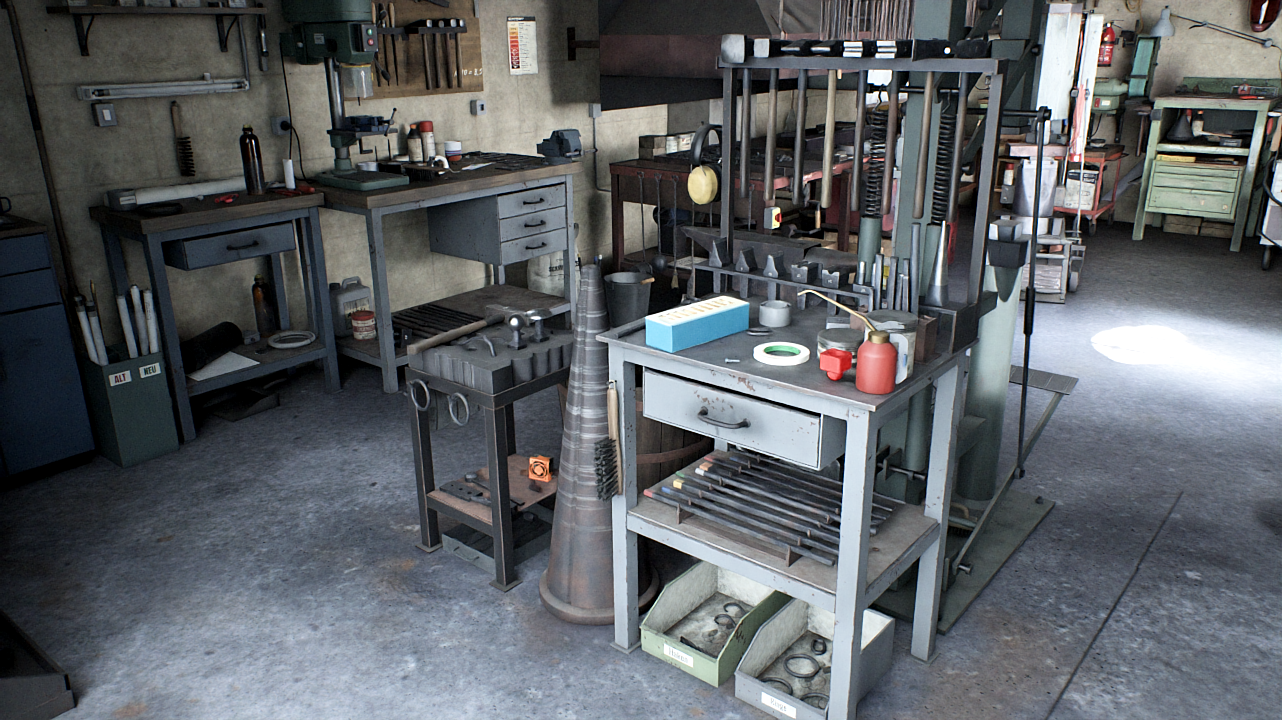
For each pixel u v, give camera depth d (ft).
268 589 8.966
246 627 8.404
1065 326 16.351
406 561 9.403
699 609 8.554
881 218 7.644
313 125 14.155
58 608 8.723
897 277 6.883
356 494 10.762
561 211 15.609
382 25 14.446
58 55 11.420
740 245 11.312
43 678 7.216
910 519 7.414
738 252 11.357
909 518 7.429
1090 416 12.646
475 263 17.161
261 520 10.222
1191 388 13.561
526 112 17.377
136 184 12.393
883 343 5.897
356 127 13.050
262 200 12.344
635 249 20.632
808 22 15.807
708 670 7.580
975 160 26.705
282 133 13.630
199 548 9.689
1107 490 10.662
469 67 16.095
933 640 7.839
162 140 12.533
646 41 16.178
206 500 10.671
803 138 7.385
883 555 6.919
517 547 9.616
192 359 12.721
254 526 10.101
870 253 7.708
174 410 13.196
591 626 8.353
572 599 8.419
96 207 11.965
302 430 12.490
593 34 18.308
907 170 7.593
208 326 13.529
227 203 12.156
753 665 7.583
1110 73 23.997
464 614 8.545
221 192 12.947
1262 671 7.706
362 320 14.196
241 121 13.299
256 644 8.171
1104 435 12.066
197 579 9.146
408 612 8.585
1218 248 21.701
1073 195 23.144
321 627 8.389
